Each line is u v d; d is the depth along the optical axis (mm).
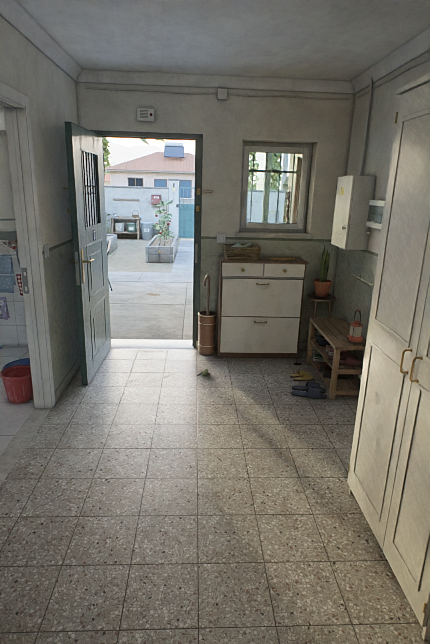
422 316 1650
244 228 4409
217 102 3888
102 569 1905
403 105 1824
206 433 2985
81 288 3390
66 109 3528
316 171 4100
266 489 2445
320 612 1741
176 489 2423
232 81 3810
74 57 3367
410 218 1751
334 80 3811
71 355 3773
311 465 2672
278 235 4227
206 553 2005
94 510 2248
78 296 3408
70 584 1829
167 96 3855
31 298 3003
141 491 2398
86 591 1800
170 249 9510
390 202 1922
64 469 2564
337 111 3956
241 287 4097
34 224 2867
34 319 3047
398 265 1849
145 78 3776
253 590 1827
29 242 2899
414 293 1711
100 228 3924
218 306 4340
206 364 4152
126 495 2364
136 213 13693
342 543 2085
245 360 4279
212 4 2319
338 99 3927
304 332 4564
